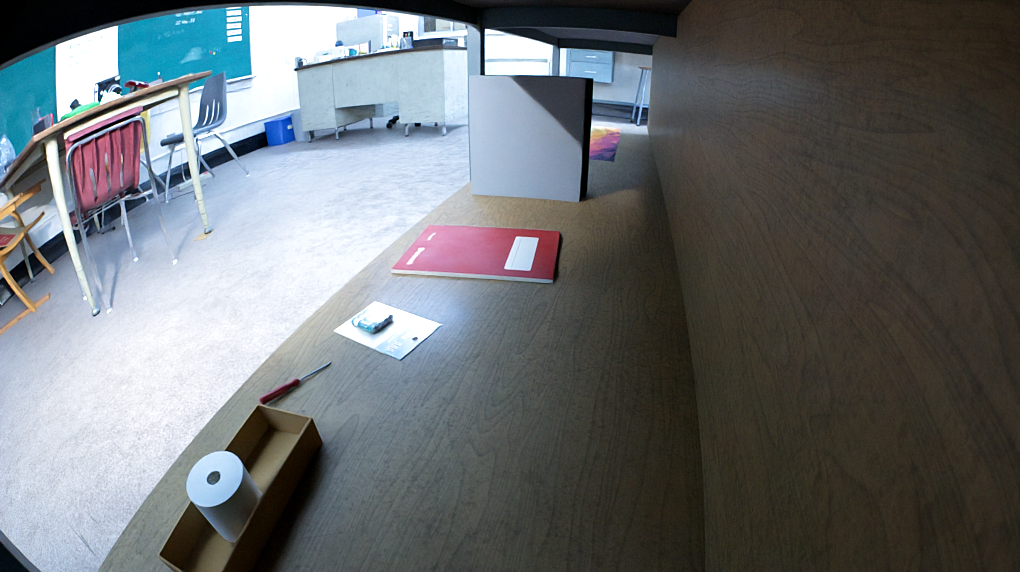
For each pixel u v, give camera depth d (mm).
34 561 262
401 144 2953
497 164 991
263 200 1926
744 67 333
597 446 399
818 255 194
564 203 993
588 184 1141
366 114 3689
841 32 141
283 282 1166
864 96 133
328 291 1120
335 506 329
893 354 118
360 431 405
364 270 698
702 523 320
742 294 333
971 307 74
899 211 117
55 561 300
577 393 461
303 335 539
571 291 644
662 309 606
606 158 1442
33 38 79
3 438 441
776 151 262
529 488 358
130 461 562
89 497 456
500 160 984
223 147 3077
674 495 347
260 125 3481
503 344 533
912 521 84
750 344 297
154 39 1864
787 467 195
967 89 62
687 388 466
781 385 227
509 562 297
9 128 804
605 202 1010
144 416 668
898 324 116
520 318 581
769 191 278
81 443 554
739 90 356
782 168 251
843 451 142
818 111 186
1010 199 53
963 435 70
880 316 130
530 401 450
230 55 2763
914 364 103
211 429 384
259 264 1277
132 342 884
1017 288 53
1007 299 57
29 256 1292
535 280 664
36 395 622
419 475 365
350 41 4184
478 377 481
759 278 292
